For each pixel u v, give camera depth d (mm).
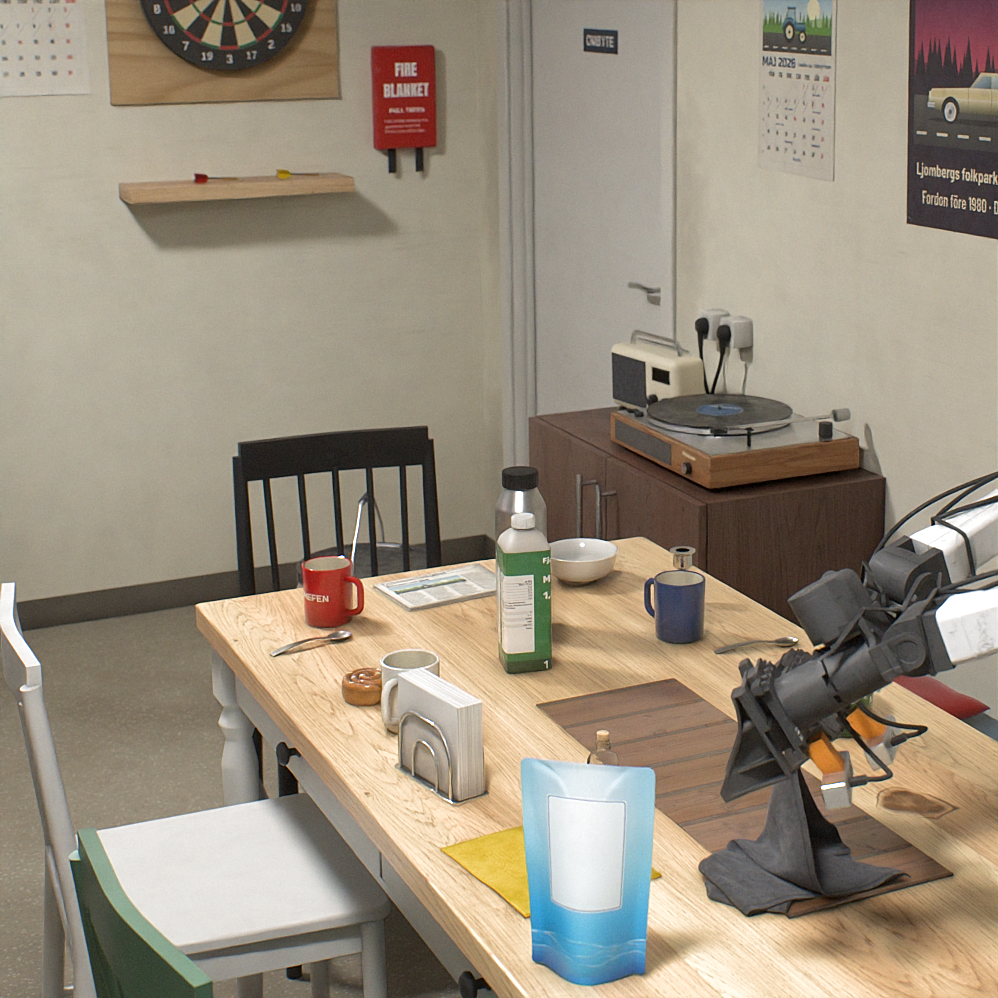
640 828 1924
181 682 4769
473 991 2099
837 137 3801
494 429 5587
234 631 2973
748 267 4165
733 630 2975
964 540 2097
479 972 2037
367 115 5337
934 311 3556
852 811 2331
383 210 5406
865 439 3806
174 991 1736
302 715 2640
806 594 1870
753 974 1961
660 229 4498
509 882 2151
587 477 4001
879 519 3759
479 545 5719
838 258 3837
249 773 3114
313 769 2555
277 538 5427
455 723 2342
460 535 5689
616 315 4915
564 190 5136
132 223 5090
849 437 3760
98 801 4090
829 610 1867
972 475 3495
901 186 3616
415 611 3064
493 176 5423
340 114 5301
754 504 3618
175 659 4927
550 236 5246
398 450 3747
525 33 5230
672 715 2630
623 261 4851
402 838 2268
